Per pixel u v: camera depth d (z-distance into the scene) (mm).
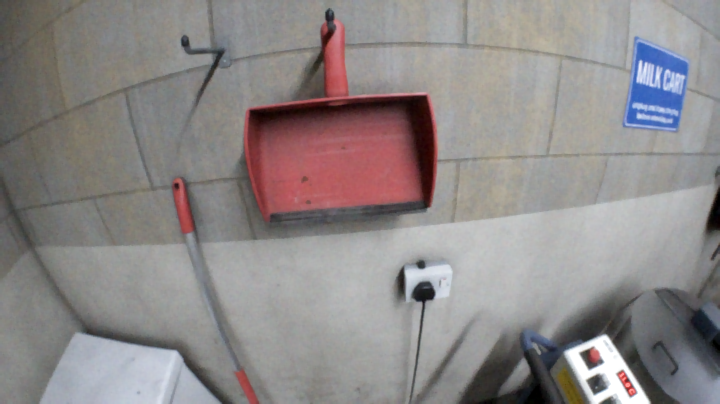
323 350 848
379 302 758
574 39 475
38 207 487
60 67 352
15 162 407
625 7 434
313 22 431
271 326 770
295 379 934
